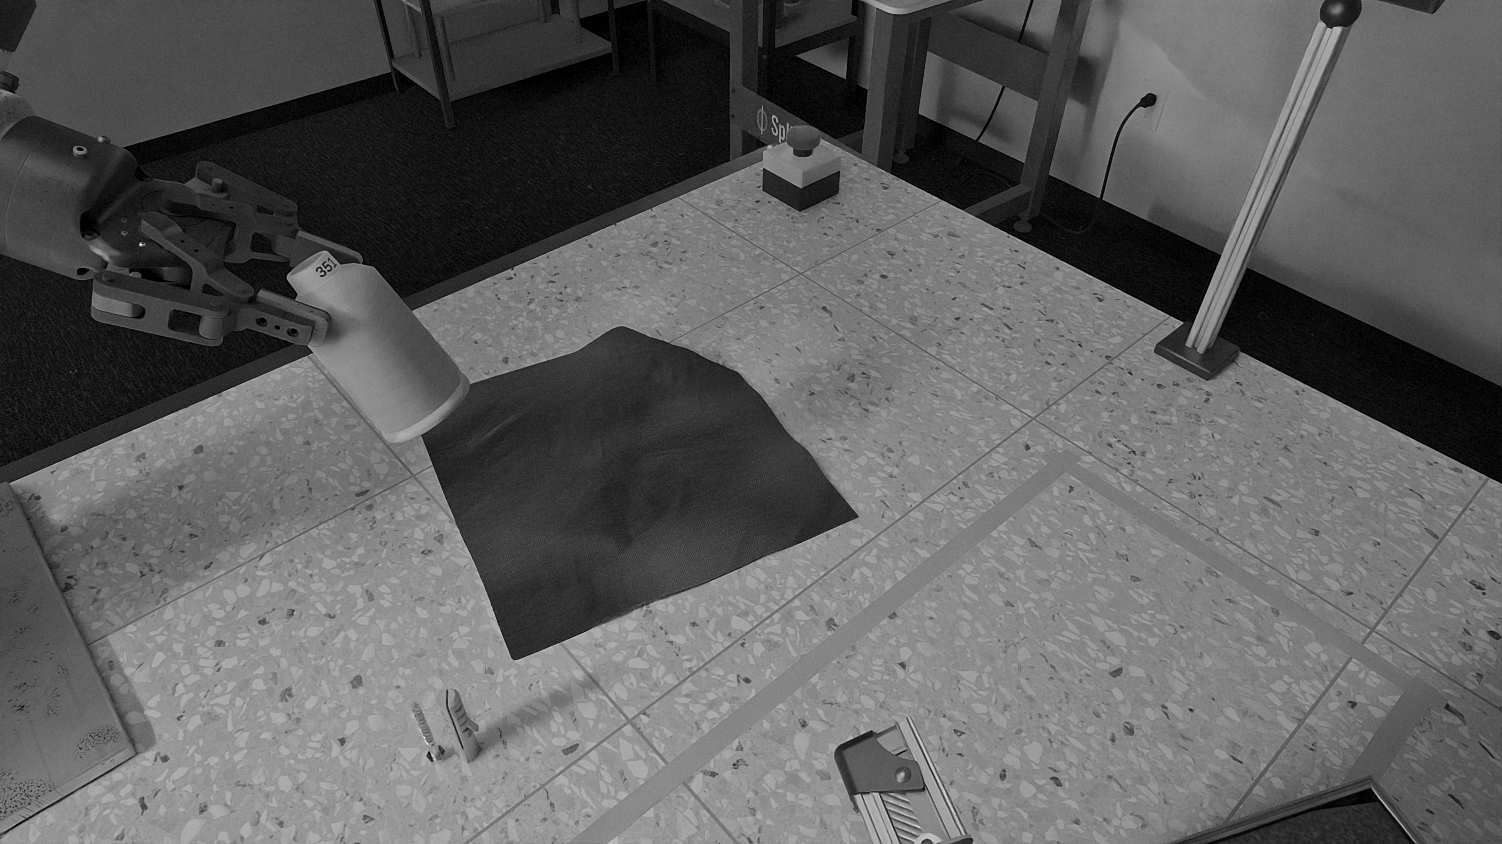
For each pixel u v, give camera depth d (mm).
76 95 2622
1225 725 672
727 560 770
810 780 639
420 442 865
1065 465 855
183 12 2684
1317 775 646
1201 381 942
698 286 1046
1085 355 969
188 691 680
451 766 642
